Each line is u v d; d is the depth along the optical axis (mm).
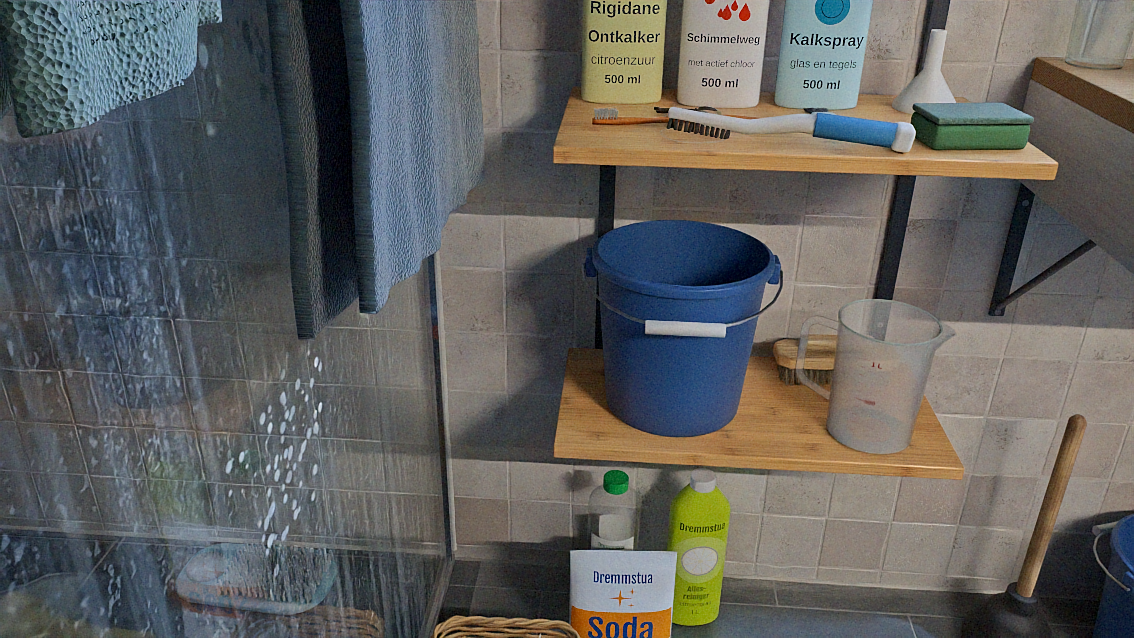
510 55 1159
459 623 1259
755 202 1221
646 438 1117
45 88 300
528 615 1432
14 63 290
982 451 1369
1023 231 1200
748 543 1484
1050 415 1331
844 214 1219
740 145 912
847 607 1454
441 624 1249
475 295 1318
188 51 373
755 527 1468
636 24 1026
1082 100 986
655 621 1264
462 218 1265
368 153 623
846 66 1030
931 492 1410
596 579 1241
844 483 1415
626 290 1040
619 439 1114
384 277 682
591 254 1101
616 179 1222
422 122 779
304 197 651
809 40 1018
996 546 1446
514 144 1211
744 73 1035
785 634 1402
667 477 1437
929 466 1071
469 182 1014
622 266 1189
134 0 333
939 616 1441
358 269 654
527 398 1391
